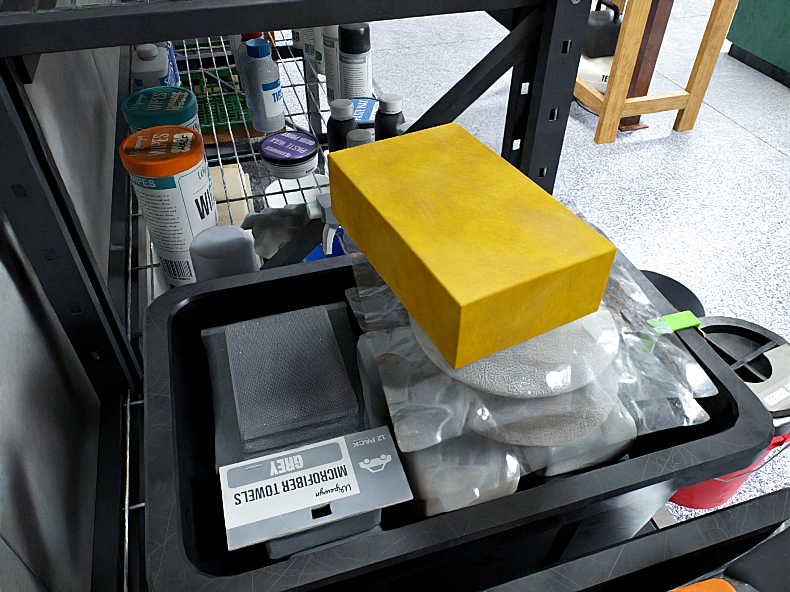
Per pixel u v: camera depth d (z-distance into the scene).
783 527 0.380
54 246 0.626
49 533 0.616
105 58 1.581
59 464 0.682
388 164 0.452
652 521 0.657
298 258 0.759
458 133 0.488
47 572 0.592
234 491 0.408
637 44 2.564
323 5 0.577
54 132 0.943
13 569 0.525
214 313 0.542
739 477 1.399
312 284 0.555
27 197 0.585
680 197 2.525
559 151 0.743
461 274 0.359
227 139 2.547
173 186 0.799
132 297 0.918
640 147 2.833
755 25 3.457
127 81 1.470
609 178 2.630
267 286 0.542
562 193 2.540
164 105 0.892
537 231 0.391
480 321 0.358
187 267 0.888
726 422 0.449
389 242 0.405
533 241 0.383
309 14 0.578
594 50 2.972
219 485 0.491
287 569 0.354
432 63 3.543
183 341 0.528
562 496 0.389
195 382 0.542
